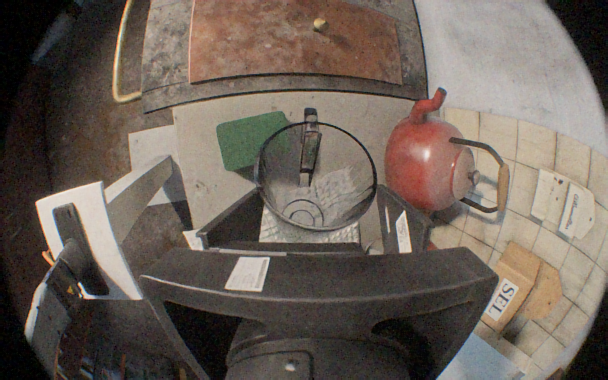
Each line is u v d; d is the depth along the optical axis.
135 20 0.505
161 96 0.237
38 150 0.323
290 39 0.278
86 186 0.184
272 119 0.267
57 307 0.072
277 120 0.270
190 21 0.203
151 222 0.990
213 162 0.283
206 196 0.295
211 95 0.272
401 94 0.408
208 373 0.056
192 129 0.254
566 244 0.142
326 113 0.327
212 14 0.209
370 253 0.443
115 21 0.419
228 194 0.308
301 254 0.065
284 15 0.255
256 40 0.259
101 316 0.915
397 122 0.391
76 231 0.179
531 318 0.200
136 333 1.113
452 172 0.297
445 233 0.506
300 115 0.312
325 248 0.067
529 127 0.213
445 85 0.395
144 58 0.196
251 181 0.317
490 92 0.283
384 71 0.366
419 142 0.318
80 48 0.342
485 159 0.349
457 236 0.466
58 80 0.321
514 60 0.180
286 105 0.298
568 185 0.132
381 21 0.318
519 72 0.184
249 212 0.112
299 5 0.254
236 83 0.281
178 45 0.215
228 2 0.209
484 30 0.208
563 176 0.147
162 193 0.963
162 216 1.012
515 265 0.234
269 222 0.351
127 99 0.223
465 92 0.349
